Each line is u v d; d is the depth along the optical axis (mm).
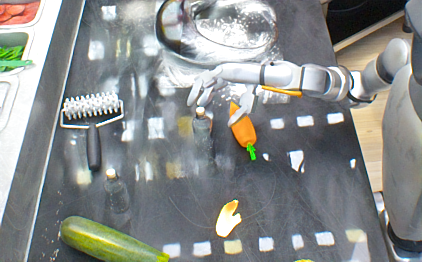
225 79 1168
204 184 1165
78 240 1021
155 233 1085
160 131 1286
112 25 1600
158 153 1238
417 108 928
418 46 919
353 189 1122
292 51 1454
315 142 1223
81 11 1658
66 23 1507
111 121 1294
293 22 1543
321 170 1165
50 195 1172
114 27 1593
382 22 2639
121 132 1293
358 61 2678
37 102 1228
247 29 1537
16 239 1033
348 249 1021
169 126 1296
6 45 1414
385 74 1105
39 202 1160
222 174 1180
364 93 1194
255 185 1152
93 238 1017
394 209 1023
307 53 1444
